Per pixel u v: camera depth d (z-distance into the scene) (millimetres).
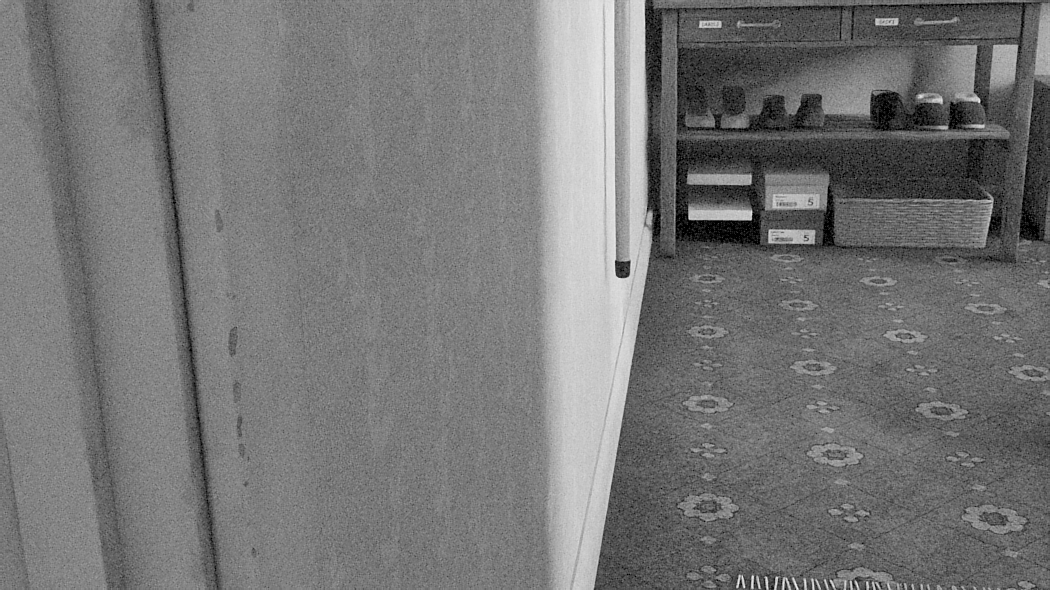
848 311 3016
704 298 3151
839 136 3478
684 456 2215
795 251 3580
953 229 3549
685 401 2471
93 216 368
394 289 645
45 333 369
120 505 397
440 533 774
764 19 3313
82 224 369
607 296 2159
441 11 749
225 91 371
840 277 3306
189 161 365
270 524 417
